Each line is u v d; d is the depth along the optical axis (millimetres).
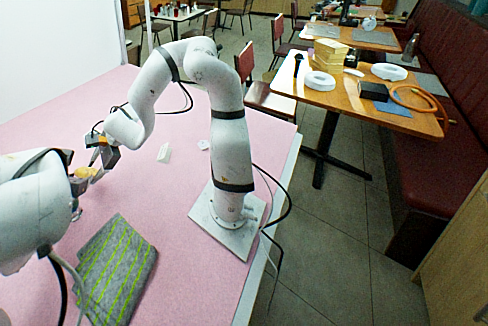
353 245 1228
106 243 641
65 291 256
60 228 259
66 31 1397
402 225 1081
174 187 820
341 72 1538
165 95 1377
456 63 1768
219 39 4373
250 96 1827
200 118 1162
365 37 2117
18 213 243
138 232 691
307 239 1266
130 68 1752
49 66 1356
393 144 1358
